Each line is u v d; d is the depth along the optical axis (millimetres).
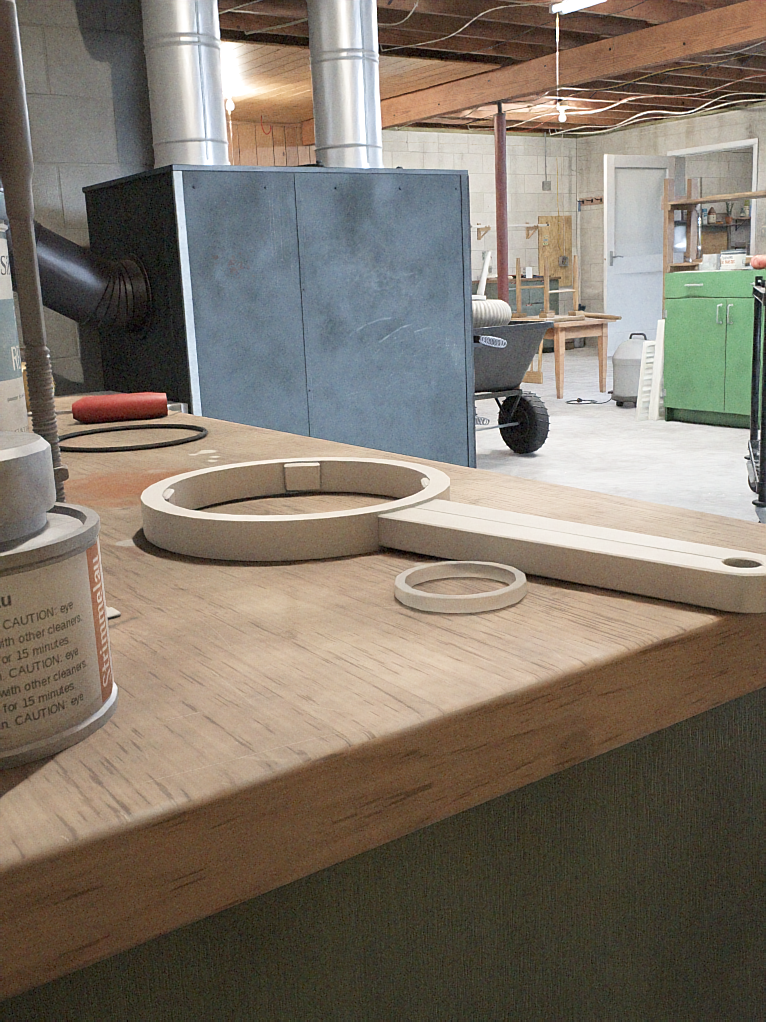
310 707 271
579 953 341
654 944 363
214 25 2805
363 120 3092
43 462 257
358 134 3093
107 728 264
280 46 6703
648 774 347
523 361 5401
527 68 7648
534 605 344
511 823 313
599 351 8081
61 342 3445
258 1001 269
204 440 728
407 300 3023
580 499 494
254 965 267
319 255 2835
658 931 364
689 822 364
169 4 2735
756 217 10494
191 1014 258
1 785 236
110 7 3372
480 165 11511
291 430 2868
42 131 3311
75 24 3319
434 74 7904
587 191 12238
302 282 2815
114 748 252
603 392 8134
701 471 4984
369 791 254
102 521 494
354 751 250
